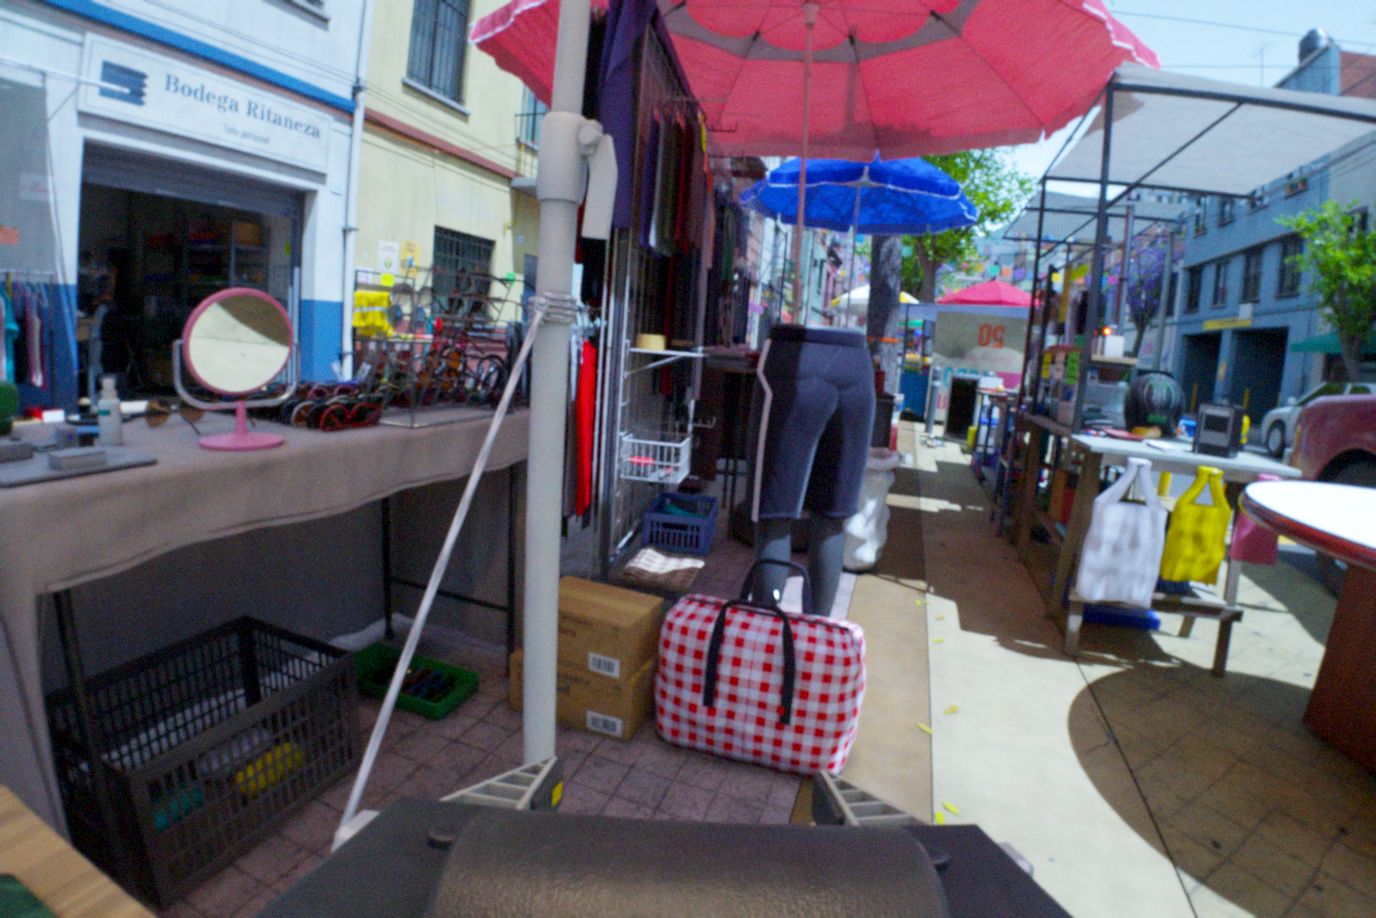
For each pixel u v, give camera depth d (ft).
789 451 5.587
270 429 3.618
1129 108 7.458
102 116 12.617
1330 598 9.054
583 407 6.567
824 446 5.921
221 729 3.152
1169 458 6.194
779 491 5.680
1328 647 5.204
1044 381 11.609
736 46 11.343
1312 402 10.482
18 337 10.900
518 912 0.185
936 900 0.194
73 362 13.047
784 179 14.946
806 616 4.935
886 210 19.111
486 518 5.930
